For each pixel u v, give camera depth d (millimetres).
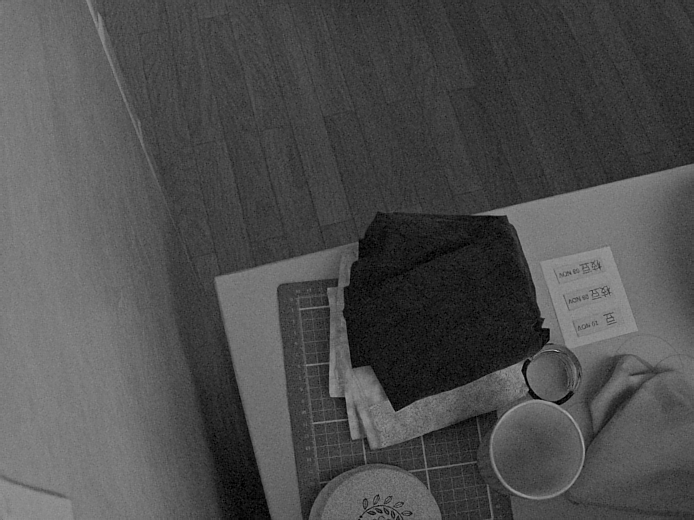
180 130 1673
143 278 549
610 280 685
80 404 274
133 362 418
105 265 402
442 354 590
